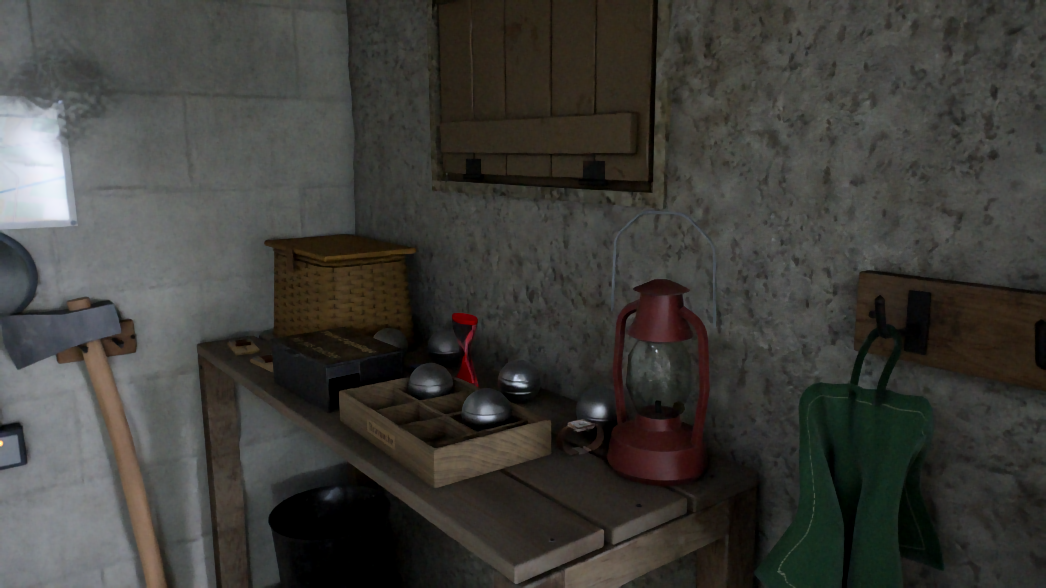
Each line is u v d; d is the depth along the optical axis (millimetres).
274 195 1794
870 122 858
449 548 1731
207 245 1720
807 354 955
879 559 764
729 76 999
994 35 751
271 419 1868
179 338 1715
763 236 984
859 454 783
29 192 1505
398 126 1697
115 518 1692
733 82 995
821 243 923
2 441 1496
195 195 1690
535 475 999
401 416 1159
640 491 951
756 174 982
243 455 1842
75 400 1610
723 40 995
